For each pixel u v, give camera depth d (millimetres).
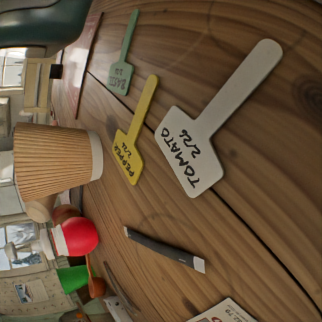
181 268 117
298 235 55
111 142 187
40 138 154
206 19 77
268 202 67
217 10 70
